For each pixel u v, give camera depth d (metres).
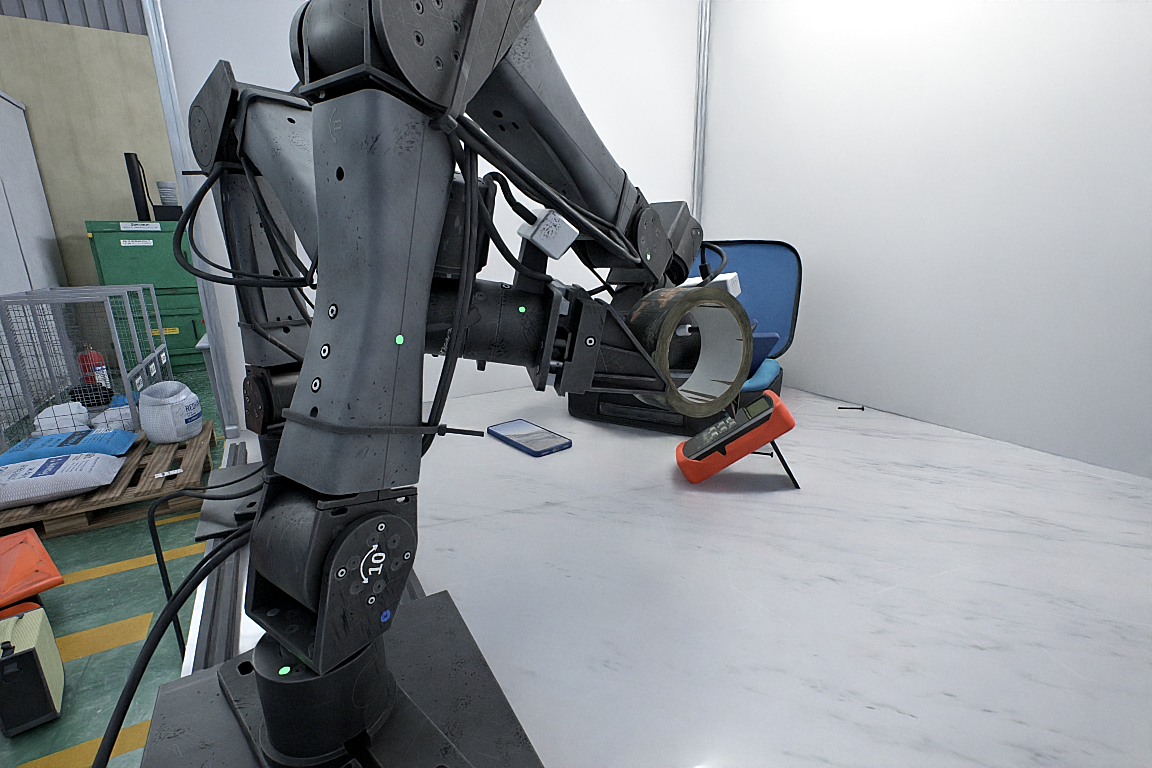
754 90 1.096
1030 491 0.639
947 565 0.495
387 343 0.260
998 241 0.770
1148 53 0.619
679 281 0.564
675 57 1.167
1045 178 0.715
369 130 0.243
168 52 0.737
